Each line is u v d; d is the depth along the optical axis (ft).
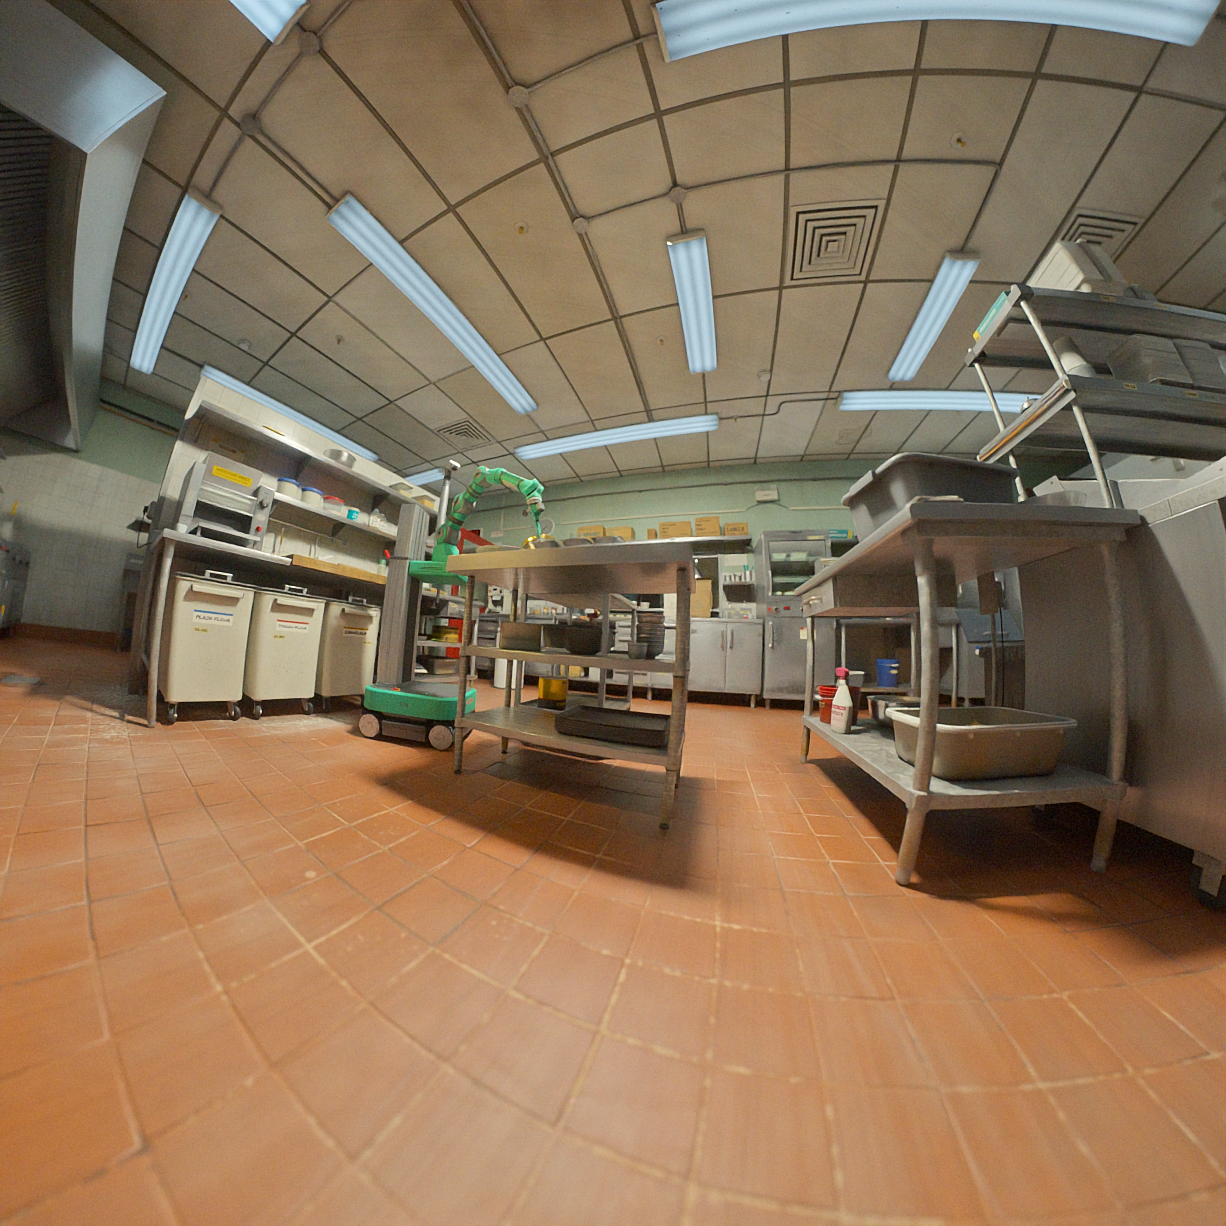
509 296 6.730
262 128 2.452
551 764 4.975
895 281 4.058
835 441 10.041
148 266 4.078
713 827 2.989
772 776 4.227
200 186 2.984
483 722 4.244
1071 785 0.960
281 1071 0.580
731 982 1.183
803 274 4.784
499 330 7.807
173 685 3.779
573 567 3.728
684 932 1.623
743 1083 0.632
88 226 1.715
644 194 4.091
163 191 2.756
